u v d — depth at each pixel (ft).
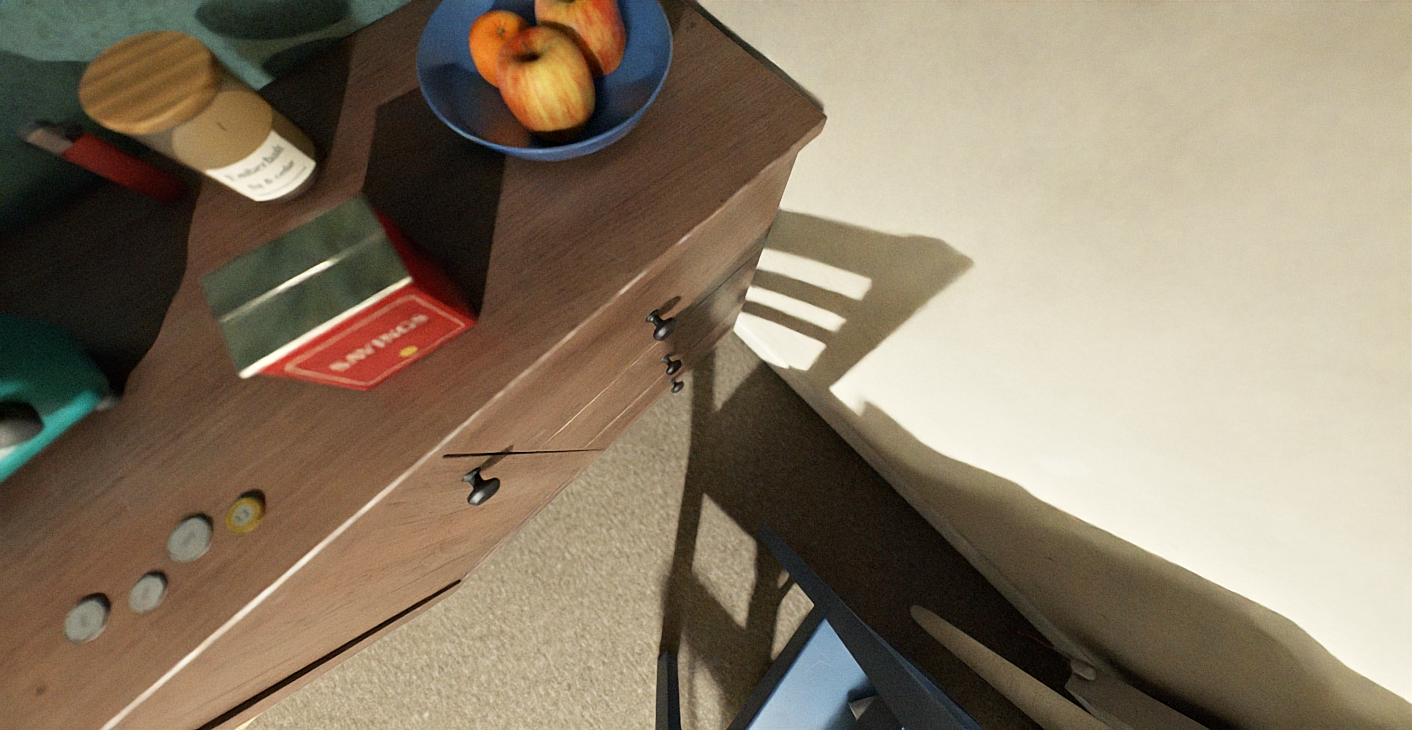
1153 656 2.247
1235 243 0.827
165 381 1.020
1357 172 0.658
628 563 3.327
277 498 0.952
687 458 3.561
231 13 1.155
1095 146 0.889
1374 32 0.568
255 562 0.915
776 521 3.436
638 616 3.226
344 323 0.791
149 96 0.876
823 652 1.910
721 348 3.839
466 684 3.082
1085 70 0.817
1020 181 1.055
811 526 3.430
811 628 1.968
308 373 0.840
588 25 1.093
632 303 1.341
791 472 3.546
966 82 0.991
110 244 1.119
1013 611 3.286
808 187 1.701
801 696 1.861
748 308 3.285
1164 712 2.305
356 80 1.288
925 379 2.044
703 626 3.216
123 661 0.860
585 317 1.088
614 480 3.500
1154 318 1.041
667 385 3.197
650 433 3.613
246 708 1.507
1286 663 1.528
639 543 3.370
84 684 0.847
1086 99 0.846
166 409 1.002
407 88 1.284
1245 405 1.021
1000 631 3.246
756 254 2.128
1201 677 2.031
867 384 2.593
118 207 1.150
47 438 0.907
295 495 0.954
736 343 3.856
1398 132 0.607
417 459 0.981
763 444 3.606
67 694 0.842
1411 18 0.543
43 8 0.950
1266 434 1.031
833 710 1.849
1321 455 0.972
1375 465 0.907
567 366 1.330
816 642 1.920
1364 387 0.831
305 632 1.442
